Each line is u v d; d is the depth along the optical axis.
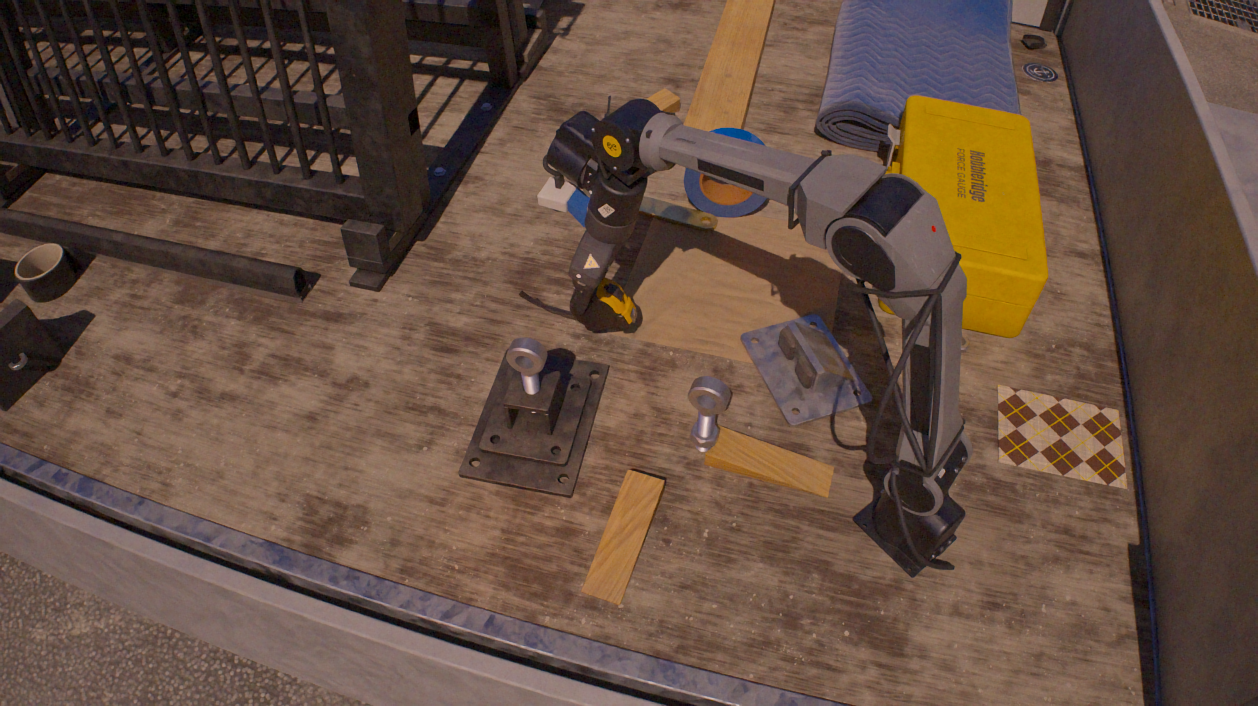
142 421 1.017
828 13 1.710
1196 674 0.711
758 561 0.889
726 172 0.728
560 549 0.901
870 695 0.788
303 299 1.154
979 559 0.883
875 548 0.896
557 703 0.816
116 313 1.147
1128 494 0.930
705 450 0.949
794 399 1.023
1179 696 0.731
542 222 1.260
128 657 1.394
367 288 1.165
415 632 0.850
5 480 0.967
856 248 0.655
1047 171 1.346
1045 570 0.871
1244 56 2.863
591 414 1.012
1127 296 1.100
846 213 0.655
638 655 0.821
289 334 1.114
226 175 1.192
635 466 0.971
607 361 1.077
